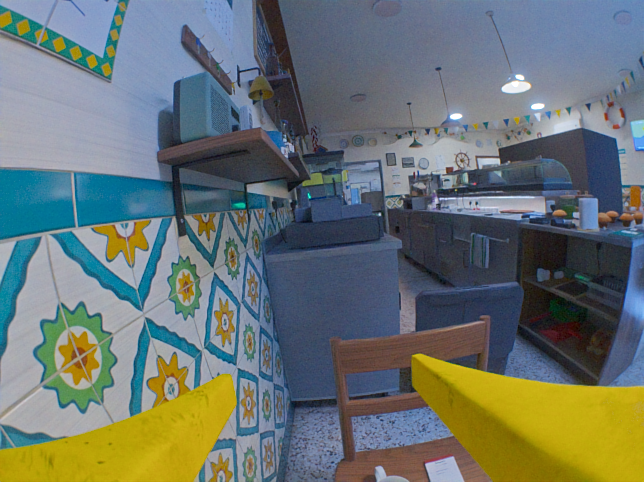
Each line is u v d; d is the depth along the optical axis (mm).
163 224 405
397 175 6457
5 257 109
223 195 708
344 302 1118
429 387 68
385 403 506
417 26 1998
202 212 569
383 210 7066
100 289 242
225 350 589
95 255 241
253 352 794
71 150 197
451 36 2102
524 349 1337
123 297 283
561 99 3164
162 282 385
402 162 6391
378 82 3492
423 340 506
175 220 447
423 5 1631
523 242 1422
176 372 370
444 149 6326
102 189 257
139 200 339
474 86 3427
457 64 2758
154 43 330
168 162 406
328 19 1916
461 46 2281
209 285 565
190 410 53
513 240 1511
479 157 6318
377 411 507
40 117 139
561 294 1077
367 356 515
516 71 2620
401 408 502
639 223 740
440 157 6360
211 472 360
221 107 440
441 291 1059
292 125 1762
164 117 405
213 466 377
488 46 2155
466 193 2615
